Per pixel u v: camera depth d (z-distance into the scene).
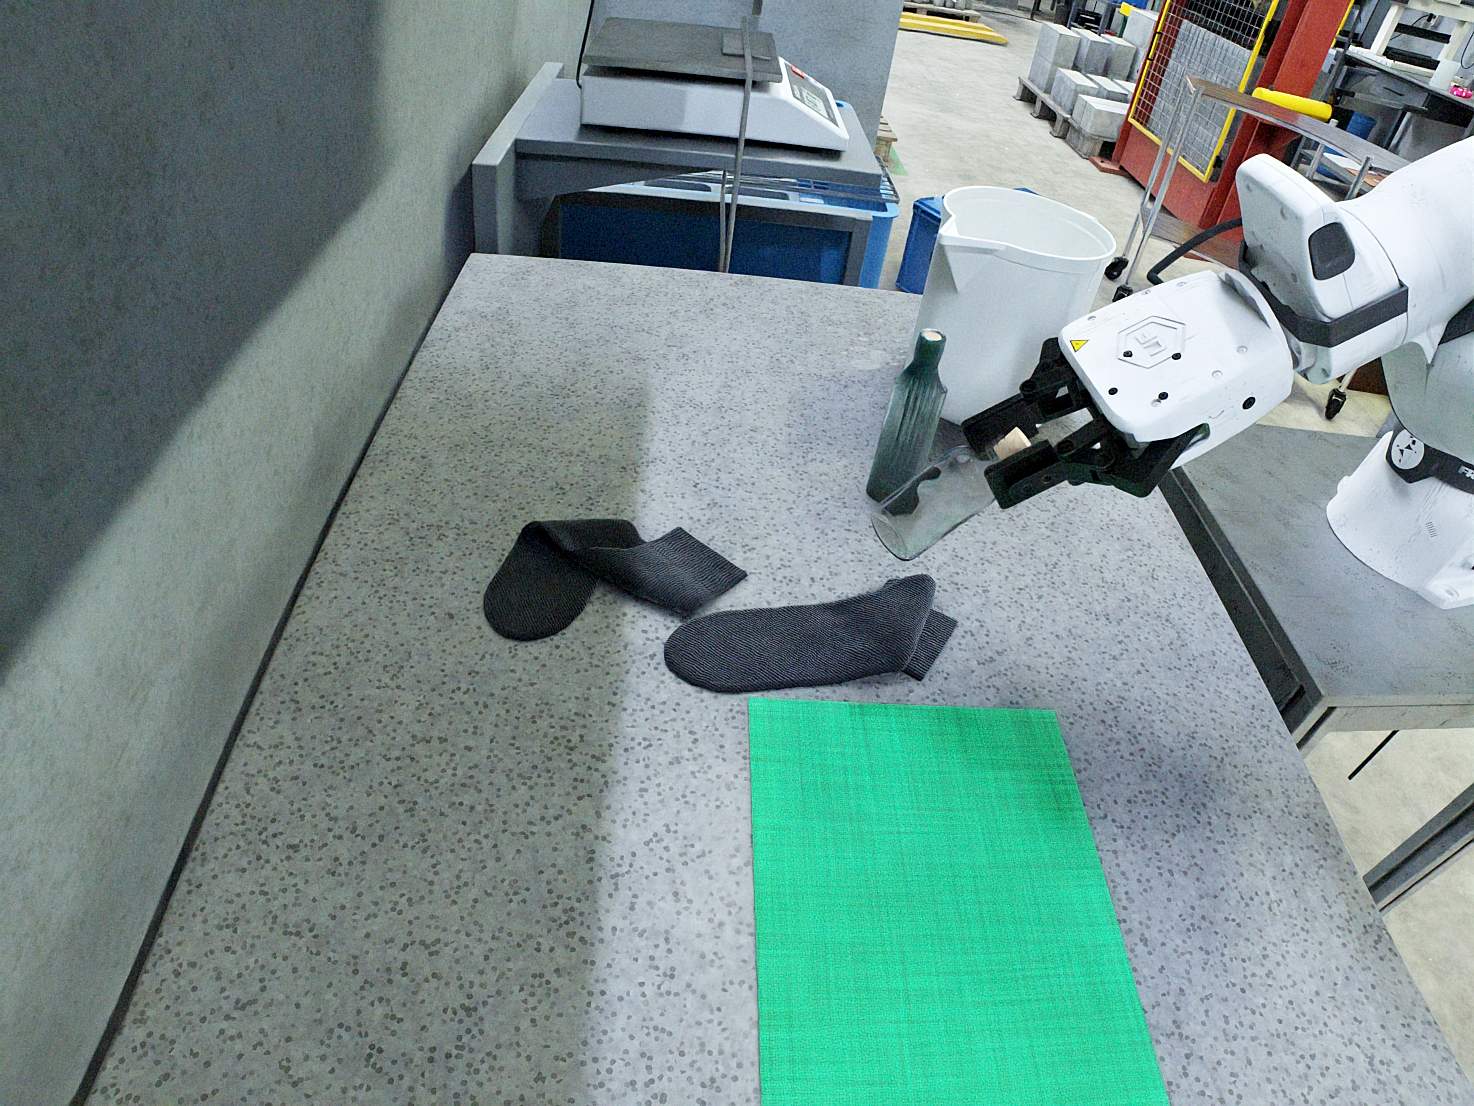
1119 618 0.654
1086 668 0.611
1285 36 3.286
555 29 1.528
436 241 0.944
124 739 0.412
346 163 0.653
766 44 1.102
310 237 0.605
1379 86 4.700
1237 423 0.441
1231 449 0.887
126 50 0.360
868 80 2.140
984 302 0.747
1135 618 0.656
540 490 0.685
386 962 0.402
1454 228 0.391
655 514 0.680
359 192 0.691
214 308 0.478
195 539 0.481
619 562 0.609
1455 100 4.164
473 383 0.785
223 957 0.388
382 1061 0.366
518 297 0.914
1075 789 0.529
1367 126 5.373
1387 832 1.559
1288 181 0.392
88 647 0.379
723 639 0.588
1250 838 0.513
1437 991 1.314
